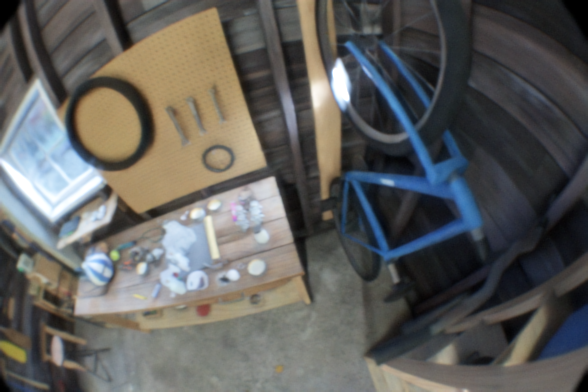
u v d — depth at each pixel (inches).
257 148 41.44
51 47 10.18
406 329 7.26
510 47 9.62
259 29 26.94
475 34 13.74
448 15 6.39
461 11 5.69
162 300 33.78
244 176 51.91
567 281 5.66
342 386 44.44
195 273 33.63
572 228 7.56
